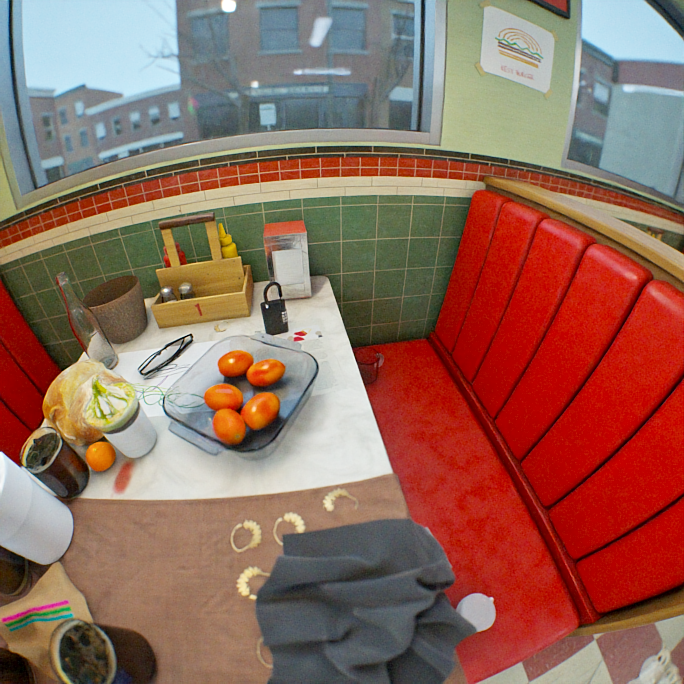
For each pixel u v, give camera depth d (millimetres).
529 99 646
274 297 770
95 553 272
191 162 633
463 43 538
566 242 506
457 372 969
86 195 596
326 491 385
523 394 661
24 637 127
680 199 982
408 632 201
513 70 586
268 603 258
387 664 206
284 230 700
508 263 693
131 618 217
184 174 648
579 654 483
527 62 568
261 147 655
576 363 505
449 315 999
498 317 756
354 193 776
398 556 307
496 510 600
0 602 155
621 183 862
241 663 201
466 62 574
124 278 673
